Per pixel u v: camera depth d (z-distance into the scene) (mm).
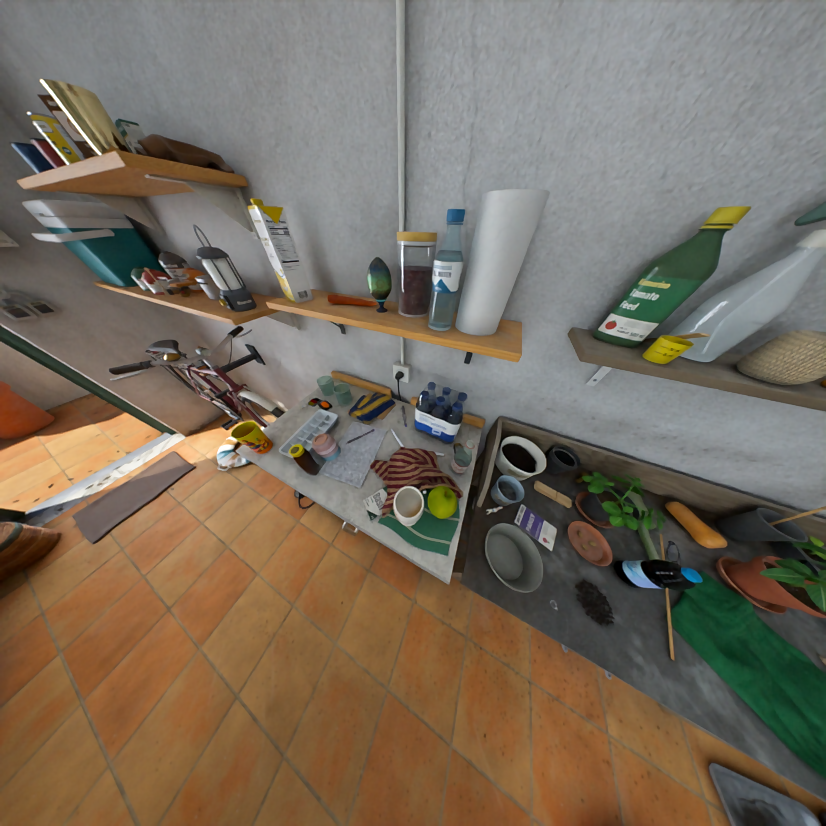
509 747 731
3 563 1010
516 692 822
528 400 662
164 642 901
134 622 945
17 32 565
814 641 413
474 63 295
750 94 231
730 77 229
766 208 272
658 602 456
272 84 408
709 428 483
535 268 425
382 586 1064
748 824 633
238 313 685
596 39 247
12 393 1687
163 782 670
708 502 586
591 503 567
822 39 200
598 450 637
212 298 800
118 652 876
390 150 398
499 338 422
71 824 616
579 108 283
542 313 476
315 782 677
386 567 1126
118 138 433
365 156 421
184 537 1212
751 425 442
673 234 319
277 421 814
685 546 541
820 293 297
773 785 683
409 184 421
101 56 510
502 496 566
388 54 322
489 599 457
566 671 864
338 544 1204
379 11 299
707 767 706
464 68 301
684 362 338
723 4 208
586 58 258
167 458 1614
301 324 926
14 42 591
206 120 507
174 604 995
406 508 510
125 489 1418
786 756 319
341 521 1300
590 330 443
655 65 243
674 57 235
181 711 772
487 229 308
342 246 581
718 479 559
